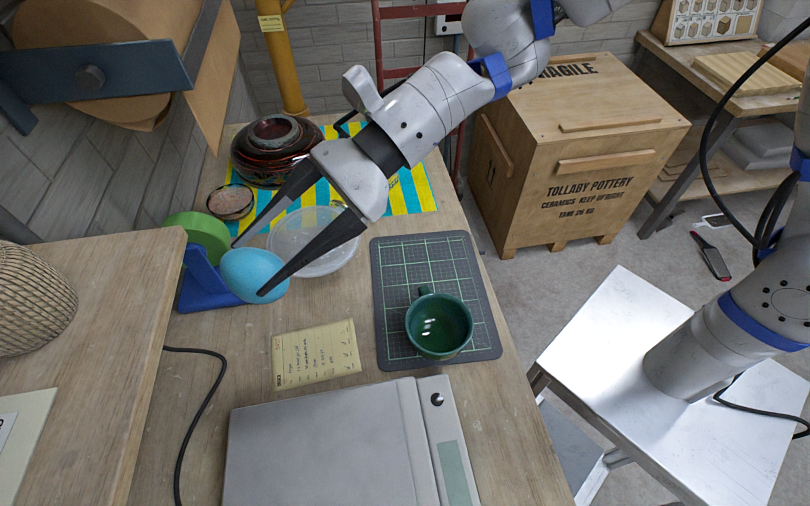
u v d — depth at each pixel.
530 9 0.367
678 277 1.840
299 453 0.510
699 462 0.561
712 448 0.573
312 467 0.500
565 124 1.379
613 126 1.392
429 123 0.370
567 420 1.196
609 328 0.697
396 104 0.365
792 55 1.510
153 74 0.447
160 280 0.341
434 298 0.647
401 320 0.690
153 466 0.546
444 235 0.817
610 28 1.743
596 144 1.400
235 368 0.637
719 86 1.447
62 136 0.510
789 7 1.592
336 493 0.482
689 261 1.900
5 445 0.255
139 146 0.693
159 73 0.447
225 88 0.671
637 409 0.608
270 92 1.681
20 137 0.444
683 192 1.724
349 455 0.508
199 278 0.657
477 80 0.374
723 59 1.514
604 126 1.384
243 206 0.823
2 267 0.263
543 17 0.354
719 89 1.438
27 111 0.447
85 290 0.334
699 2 1.605
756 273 0.428
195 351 0.600
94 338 0.306
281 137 0.886
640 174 1.581
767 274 0.416
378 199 0.364
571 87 1.578
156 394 0.610
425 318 0.671
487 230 2.028
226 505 0.473
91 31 0.418
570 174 1.501
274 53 1.358
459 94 0.370
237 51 0.789
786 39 0.361
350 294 0.728
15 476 0.244
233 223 0.841
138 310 0.322
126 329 0.311
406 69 1.372
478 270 0.760
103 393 0.278
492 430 0.577
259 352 0.655
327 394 0.559
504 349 0.659
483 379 0.626
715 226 2.035
